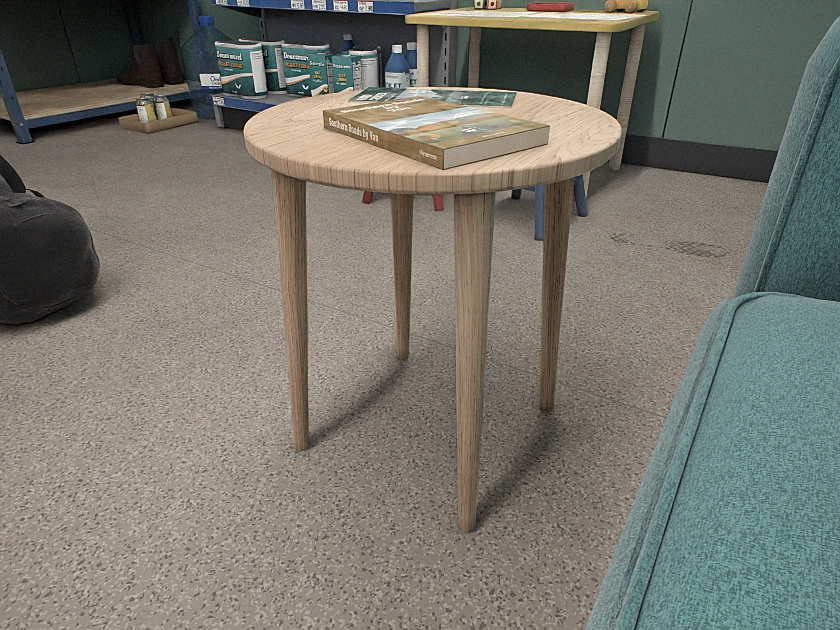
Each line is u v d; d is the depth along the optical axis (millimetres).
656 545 235
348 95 808
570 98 2136
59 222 1127
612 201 1790
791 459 250
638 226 1617
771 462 251
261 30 2653
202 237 1560
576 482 815
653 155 2065
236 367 1052
